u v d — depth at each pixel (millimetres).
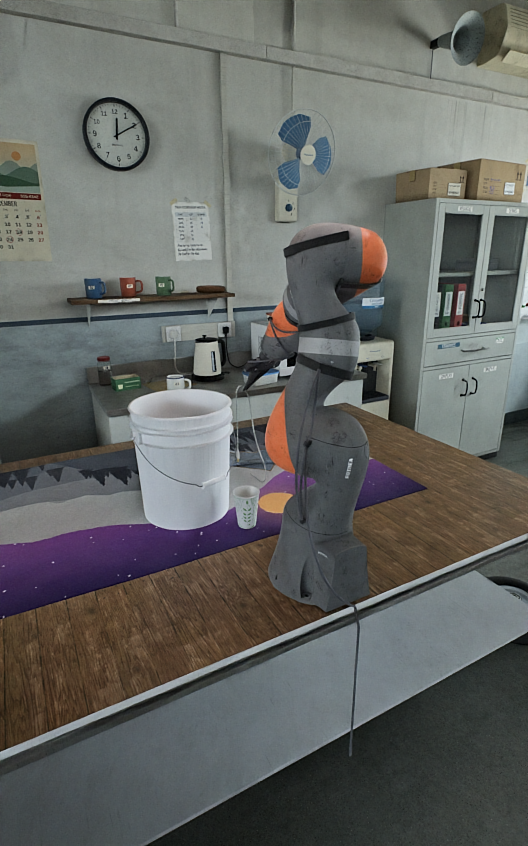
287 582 1135
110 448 2027
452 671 1512
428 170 2800
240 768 1232
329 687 1460
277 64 2558
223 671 992
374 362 3050
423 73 2975
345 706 1398
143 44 2253
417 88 2954
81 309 2448
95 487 1679
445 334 3057
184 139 2449
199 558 1283
